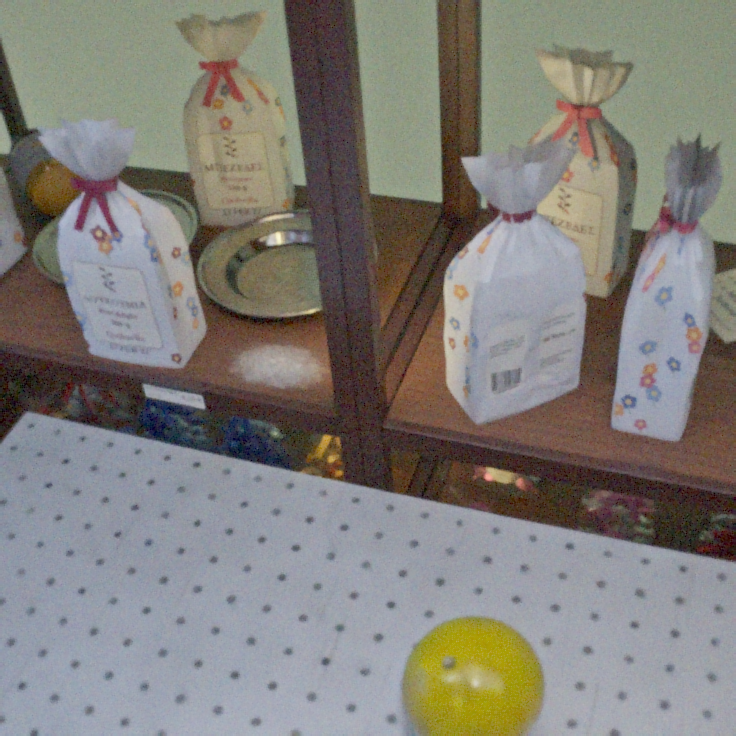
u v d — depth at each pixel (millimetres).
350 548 627
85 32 1021
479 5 850
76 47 1039
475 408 756
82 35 1025
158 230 782
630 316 677
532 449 744
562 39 857
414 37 904
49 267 947
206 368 841
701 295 653
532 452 741
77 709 546
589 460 731
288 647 573
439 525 637
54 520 659
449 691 470
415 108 957
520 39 870
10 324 909
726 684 533
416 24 894
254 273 942
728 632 559
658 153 902
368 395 752
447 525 637
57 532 651
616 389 744
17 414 1211
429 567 612
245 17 895
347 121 588
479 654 478
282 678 557
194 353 858
